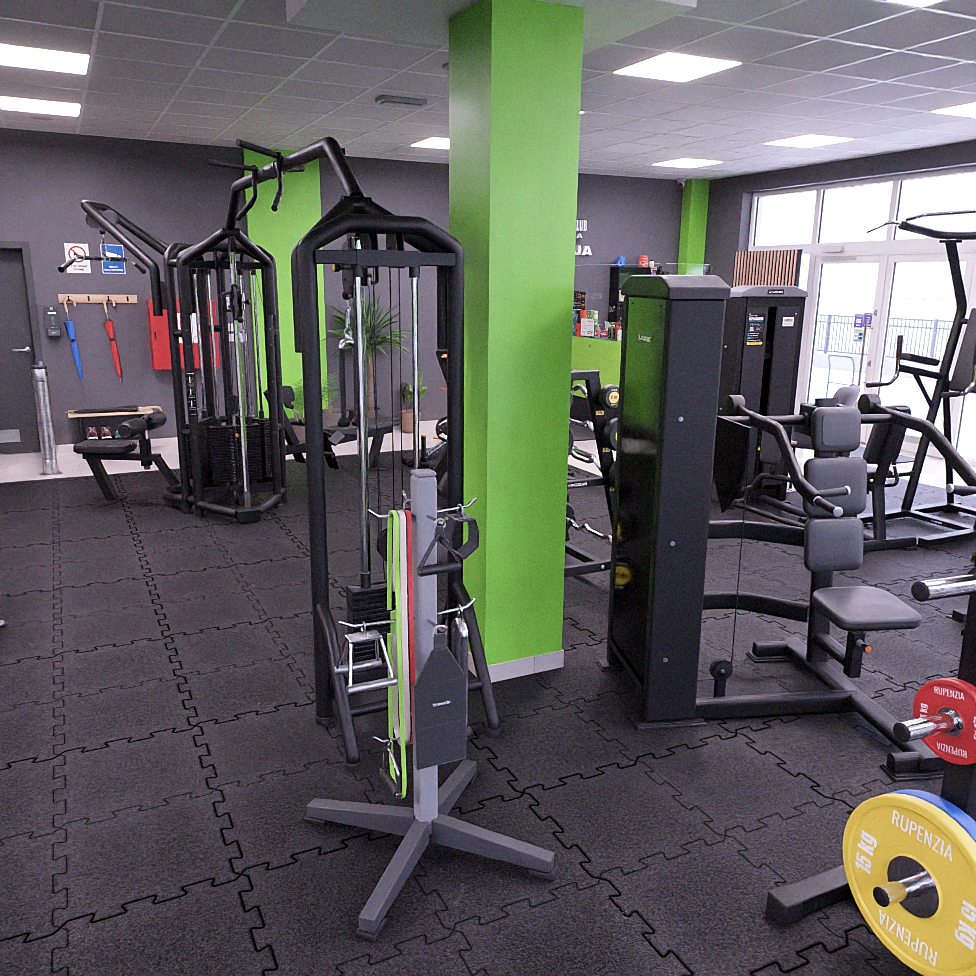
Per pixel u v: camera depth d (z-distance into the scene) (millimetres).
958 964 2175
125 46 5130
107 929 2468
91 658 4179
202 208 8999
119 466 8326
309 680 3965
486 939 2435
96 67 5669
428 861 2752
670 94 6237
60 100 6783
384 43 4952
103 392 8967
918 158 8769
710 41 4858
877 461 5877
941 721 2143
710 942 2437
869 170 9289
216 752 3366
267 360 6613
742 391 6822
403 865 2604
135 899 2584
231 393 7175
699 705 3615
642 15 3539
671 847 2834
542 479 3851
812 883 2592
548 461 3844
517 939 2437
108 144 8506
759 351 6785
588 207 10989
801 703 3681
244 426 6319
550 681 3977
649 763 3317
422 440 8305
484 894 2609
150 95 6511
